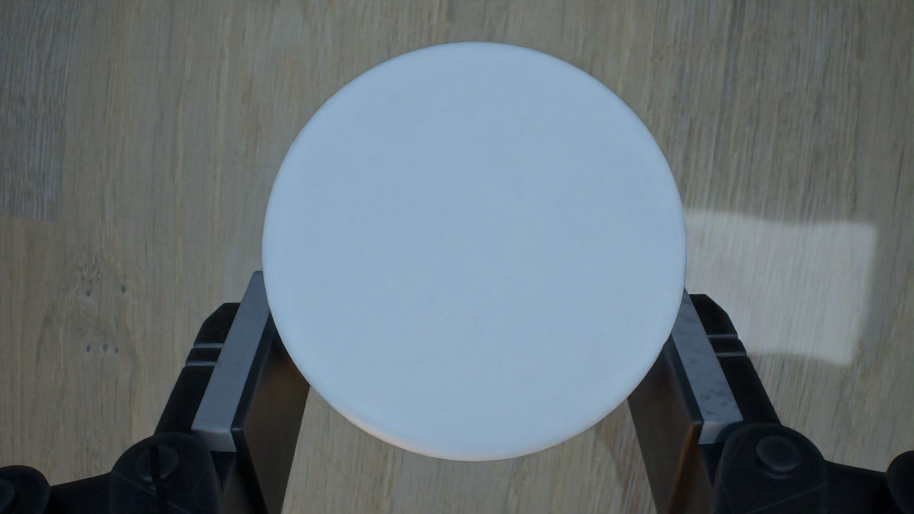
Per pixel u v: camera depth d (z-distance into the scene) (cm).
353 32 37.3
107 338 39.9
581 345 9.2
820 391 35.7
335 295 9.5
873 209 34.8
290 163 9.9
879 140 34.6
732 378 9.2
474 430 9.1
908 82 34.2
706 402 8.4
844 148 34.8
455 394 9.2
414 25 36.9
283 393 10.2
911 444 35.2
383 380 9.3
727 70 35.3
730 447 7.6
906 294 34.9
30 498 7.1
